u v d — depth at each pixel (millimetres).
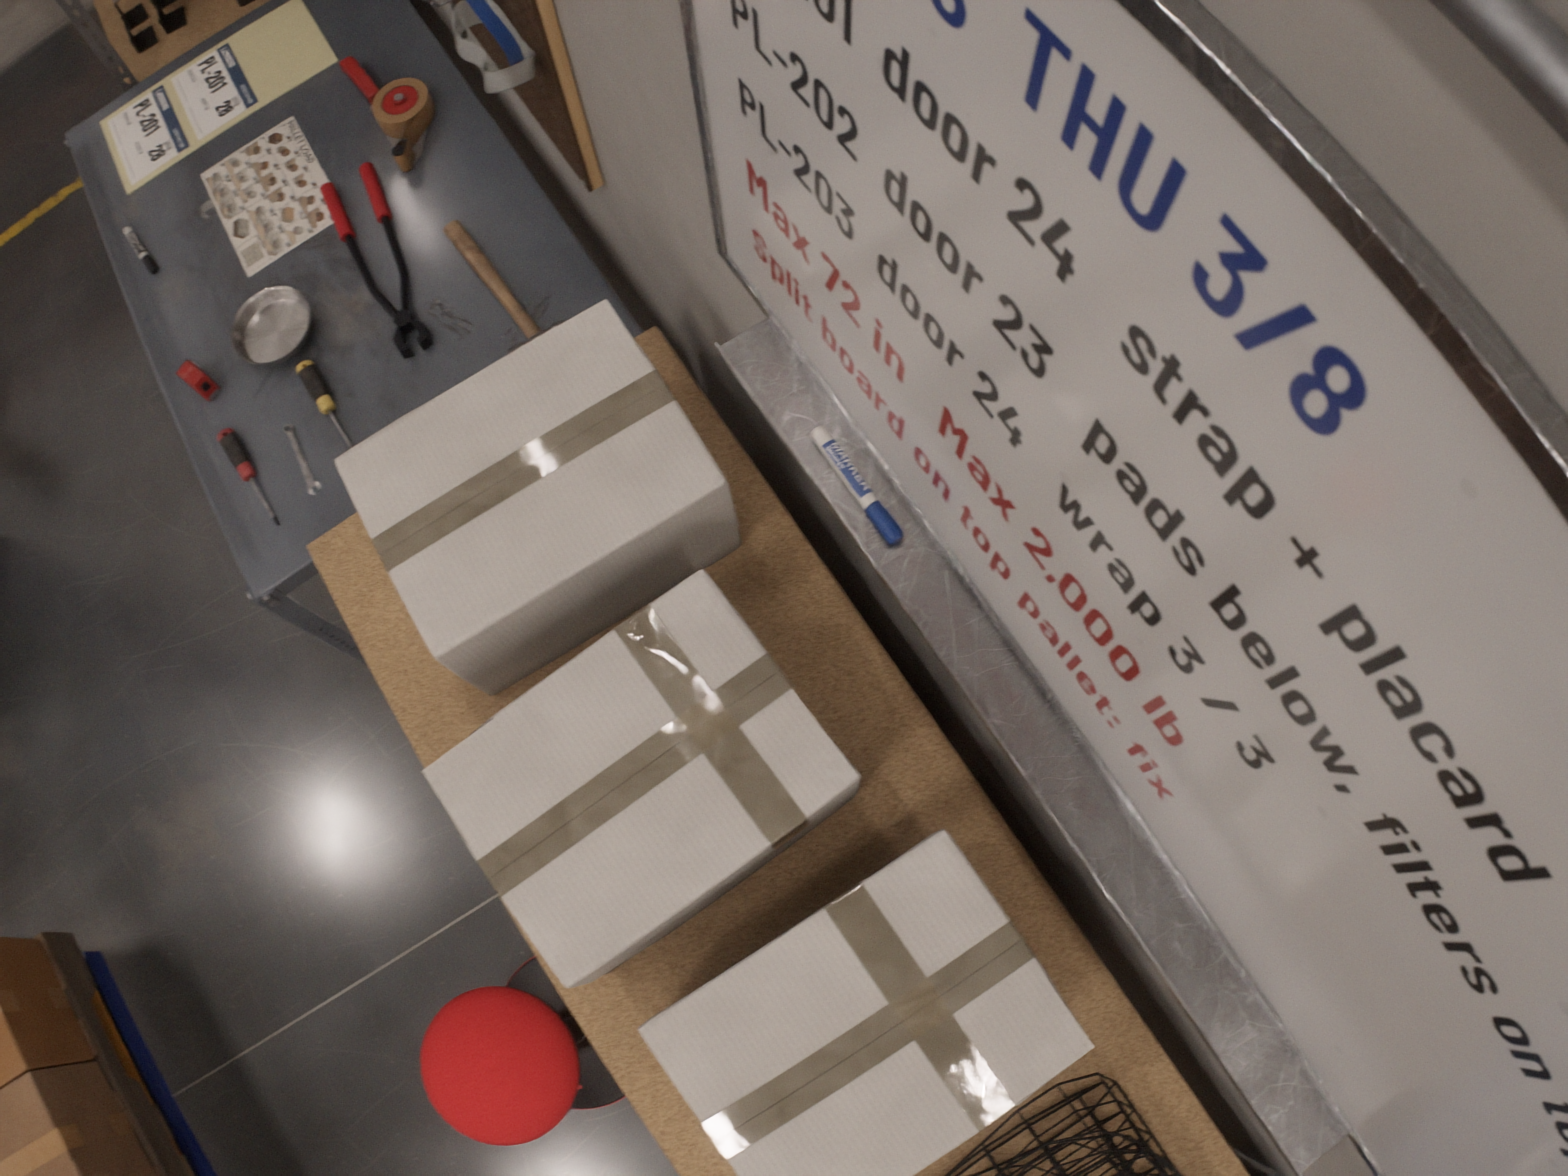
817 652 1532
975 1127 1137
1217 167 428
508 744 1254
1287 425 491
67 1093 1869
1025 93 520
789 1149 1135
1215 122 412
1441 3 263
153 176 1934
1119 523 722
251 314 1825
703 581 1300
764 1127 1142
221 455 1775
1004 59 516
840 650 1532
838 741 1500
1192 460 590
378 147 1932
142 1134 2012
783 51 742
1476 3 253
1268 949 912
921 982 1181
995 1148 1349
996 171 593
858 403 1098
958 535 1058
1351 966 761
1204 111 413
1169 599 718
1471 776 498
